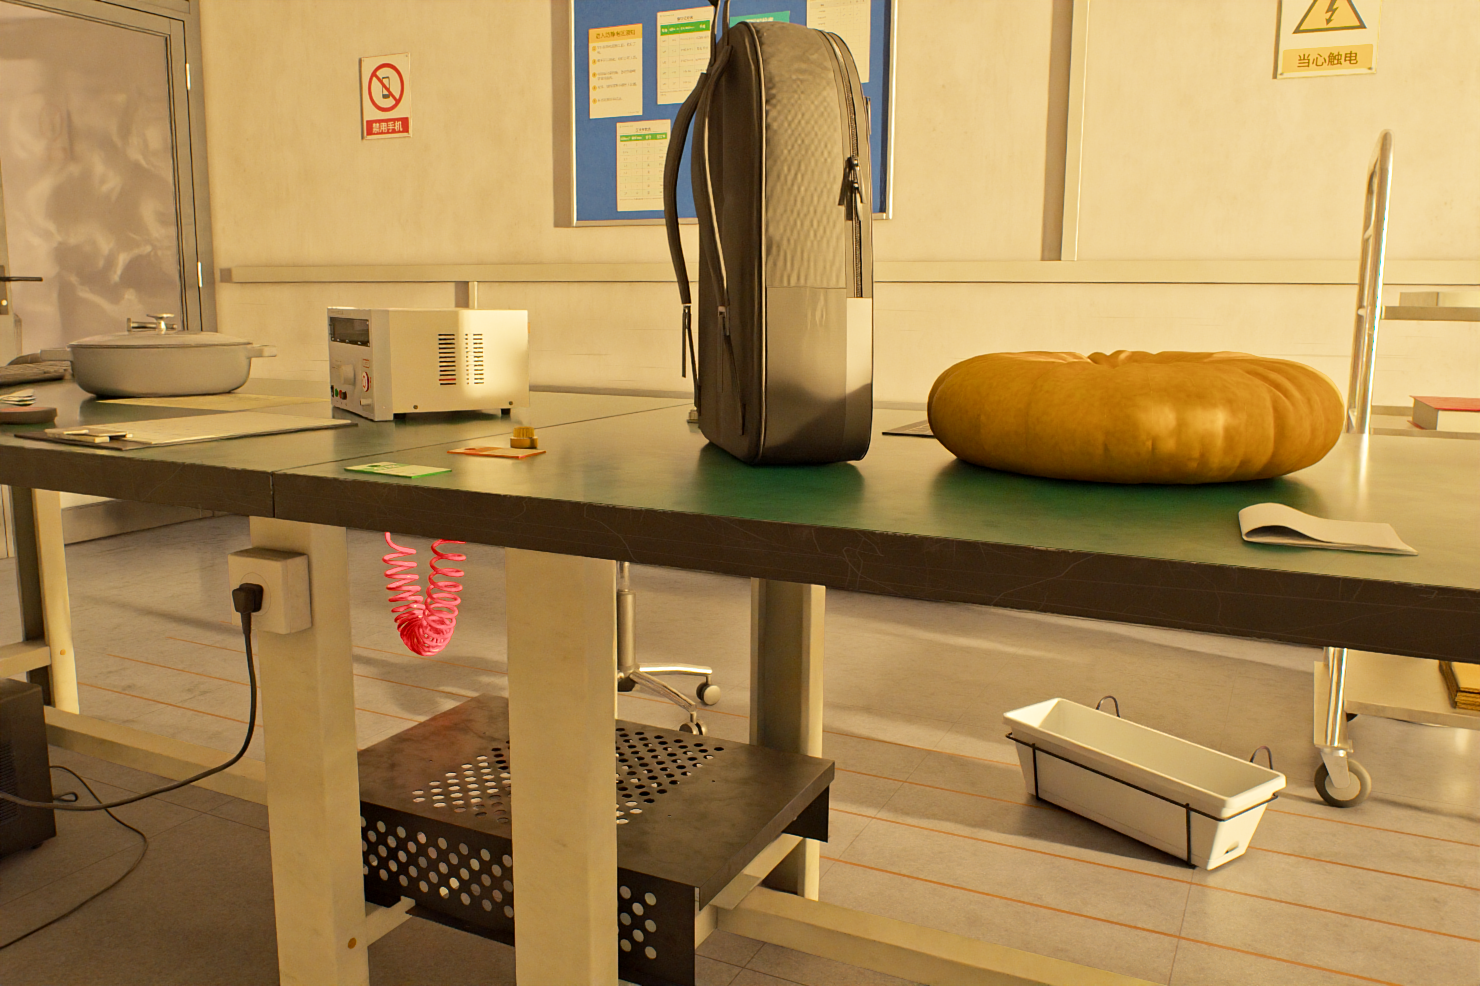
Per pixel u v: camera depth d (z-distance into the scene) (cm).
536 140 421.1
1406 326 309.5
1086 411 101.4
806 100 107.5
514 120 424.0
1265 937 178.7
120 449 123.1
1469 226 299.9
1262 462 101.3
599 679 120.0
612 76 402.3
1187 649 328.1
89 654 315.1
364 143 456.1
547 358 432.5
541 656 119.9
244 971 167.7
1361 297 257.1
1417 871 199.6
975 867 201.0
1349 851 207.0
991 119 349.6
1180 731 265.2
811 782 156.3
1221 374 101.8
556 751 120.8
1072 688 294.5
